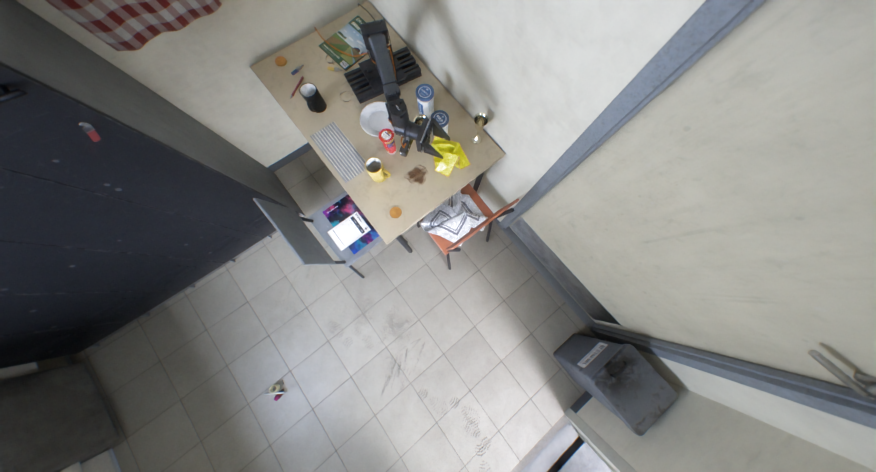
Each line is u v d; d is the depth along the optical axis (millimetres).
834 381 722
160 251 1273
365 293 1696
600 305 1446
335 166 1102
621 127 704
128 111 896
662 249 853
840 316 612
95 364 1587
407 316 1665
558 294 1713
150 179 986
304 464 1474
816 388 736
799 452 844
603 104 647
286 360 1595
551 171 964
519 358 1615
